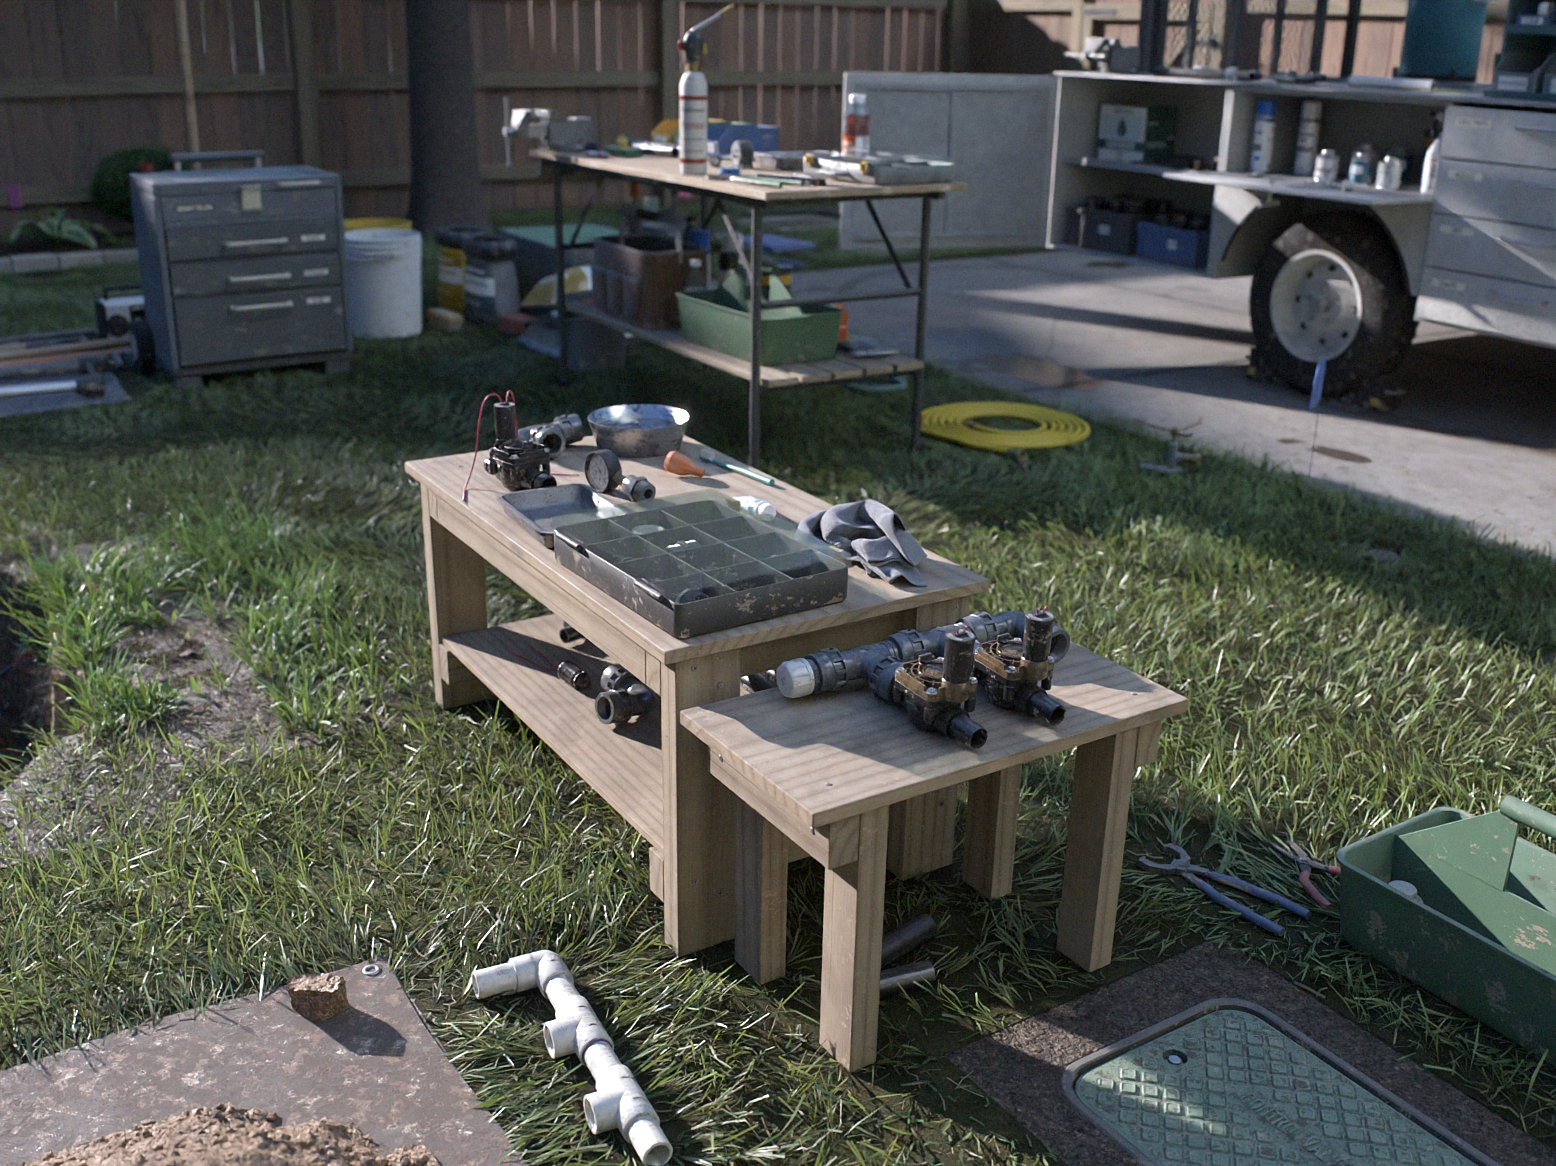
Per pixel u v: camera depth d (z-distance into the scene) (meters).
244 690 2.576
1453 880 1.880
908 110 5.360
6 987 1.767
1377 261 4.525
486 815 2.143
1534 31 4.103
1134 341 5.666
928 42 10.298
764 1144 1.550
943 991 1.806
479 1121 1.566
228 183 4.497
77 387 4.513
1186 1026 1.752
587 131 4.520
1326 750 2.293
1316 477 3.958
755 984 1.814
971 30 10.365
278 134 8.180
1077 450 4.100
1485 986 1.729
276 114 8.141
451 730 2.450
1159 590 2.975
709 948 1.883
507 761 2.306
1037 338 5.679
